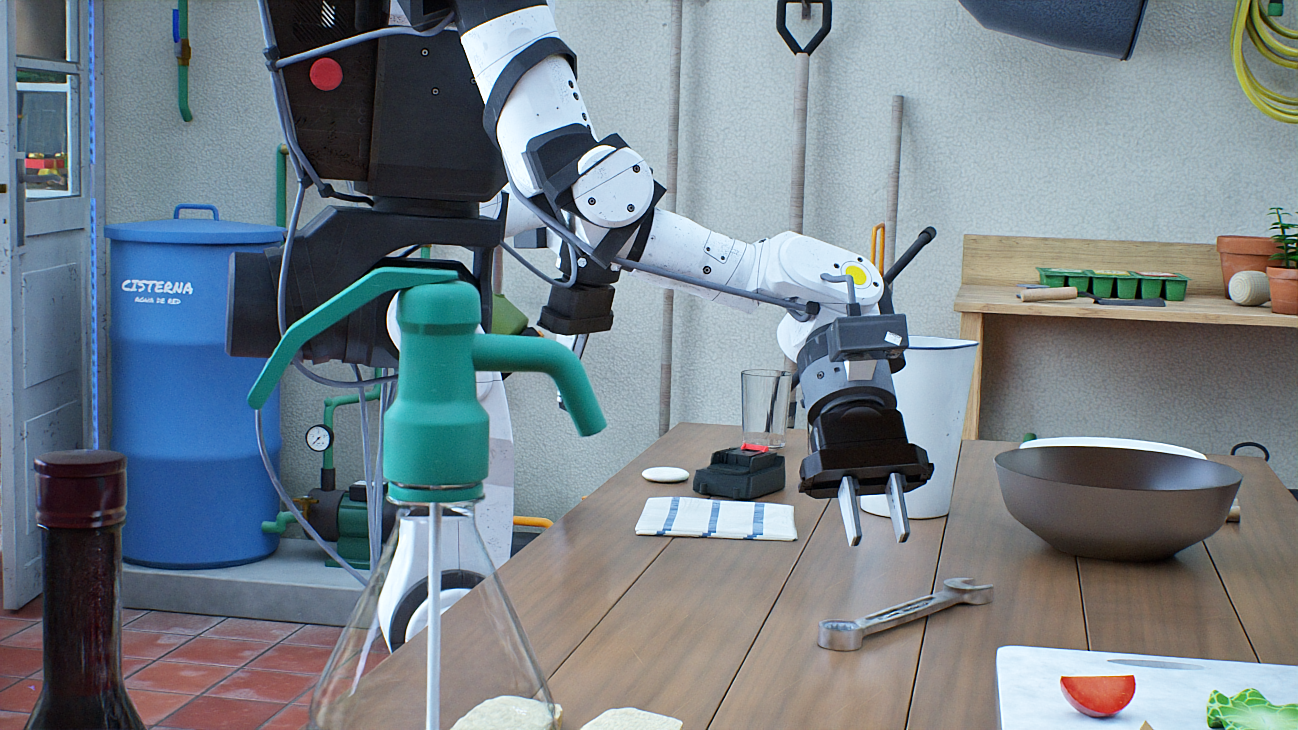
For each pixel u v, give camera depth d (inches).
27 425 169.16
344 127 71.51
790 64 168.96
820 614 63.76
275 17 70.30
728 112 170.66
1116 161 164.06
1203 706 53.02
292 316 73.34
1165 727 50.98
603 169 65.37
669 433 101.89
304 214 180.43
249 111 180.32
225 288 167.41
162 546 169.26
